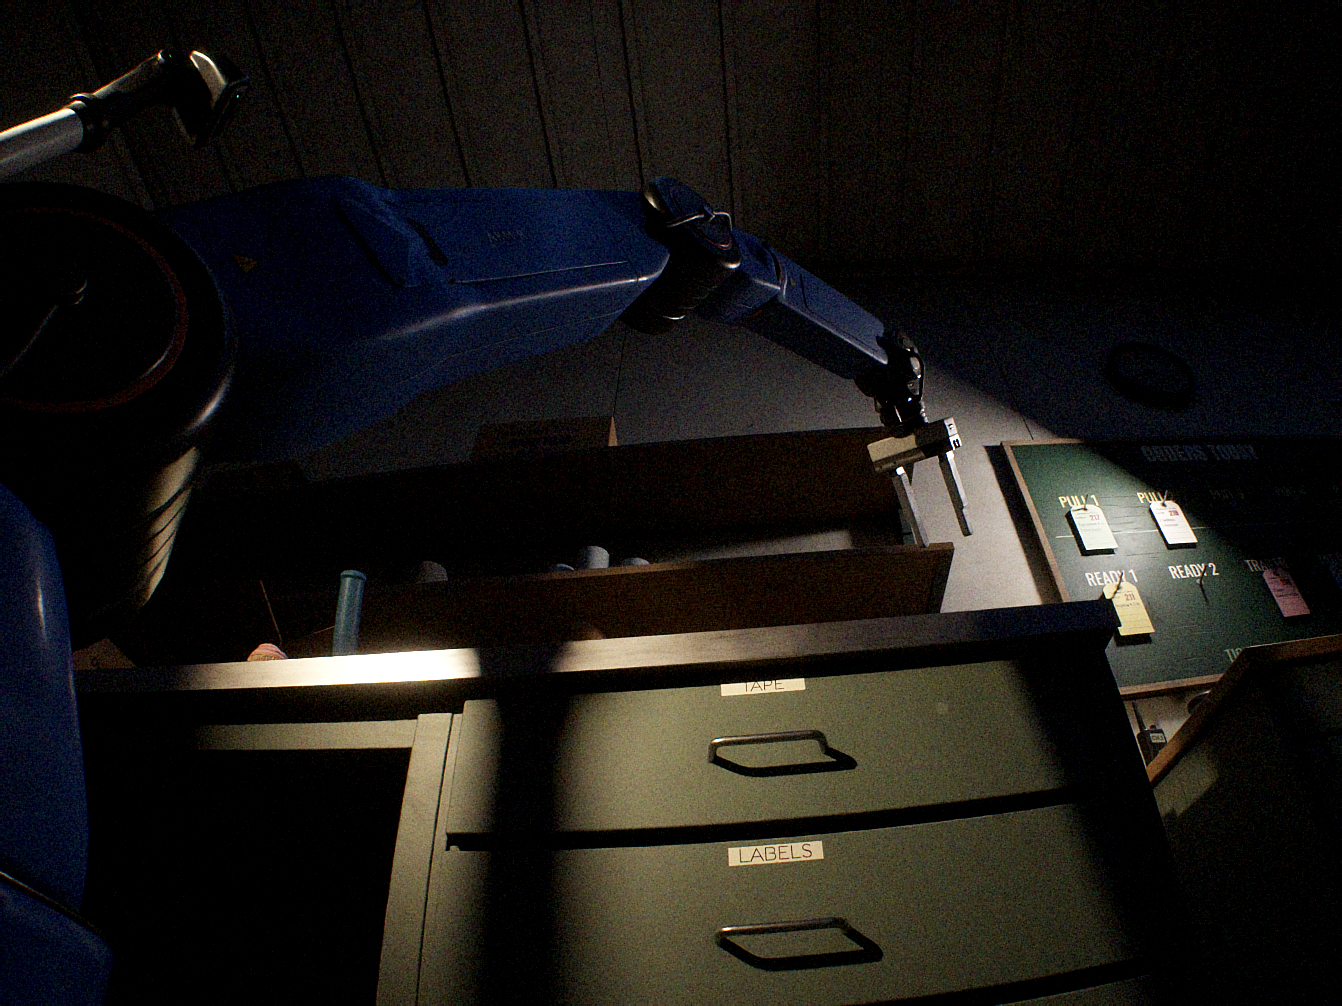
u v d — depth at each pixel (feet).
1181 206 8.307
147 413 0.596
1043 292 8.638
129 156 6.105
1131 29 6.538
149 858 4.099
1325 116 7.142
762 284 2.491
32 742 0.425
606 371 7.683
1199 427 7.051
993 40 6.714
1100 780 2.315
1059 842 2.141
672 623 5.177
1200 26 6.433
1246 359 7.872
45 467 0.494
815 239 8.588
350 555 6.011
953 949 1.958
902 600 5.190
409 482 5.446
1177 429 7.023
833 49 6.769
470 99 6.736
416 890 2.101
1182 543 5.969
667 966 1.943
